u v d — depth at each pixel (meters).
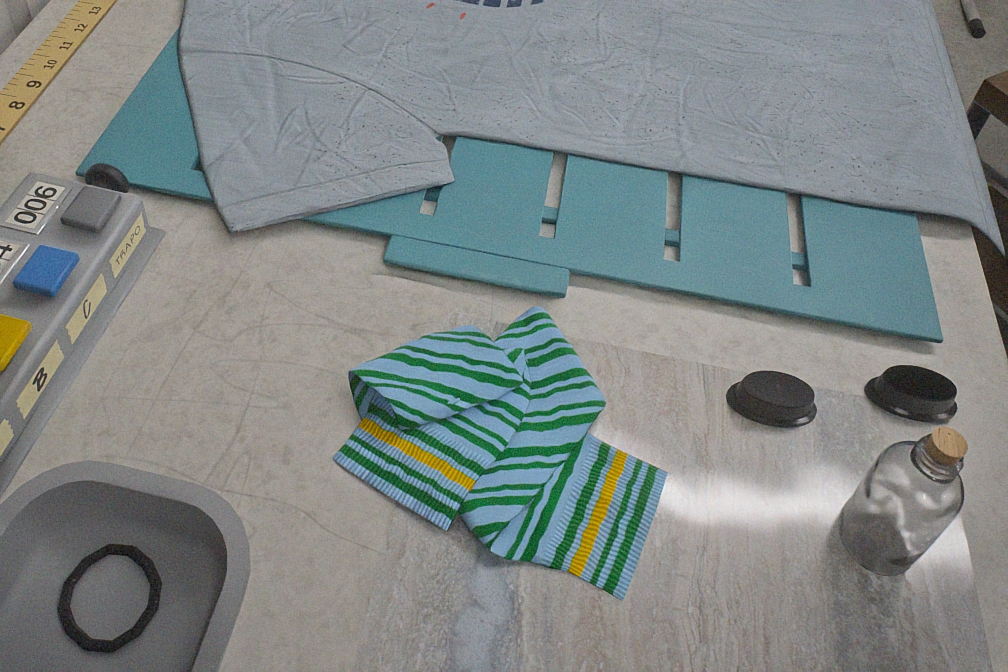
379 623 0.452
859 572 0.477
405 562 0.473
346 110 0.707
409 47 0.767
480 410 0.529
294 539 0.482
